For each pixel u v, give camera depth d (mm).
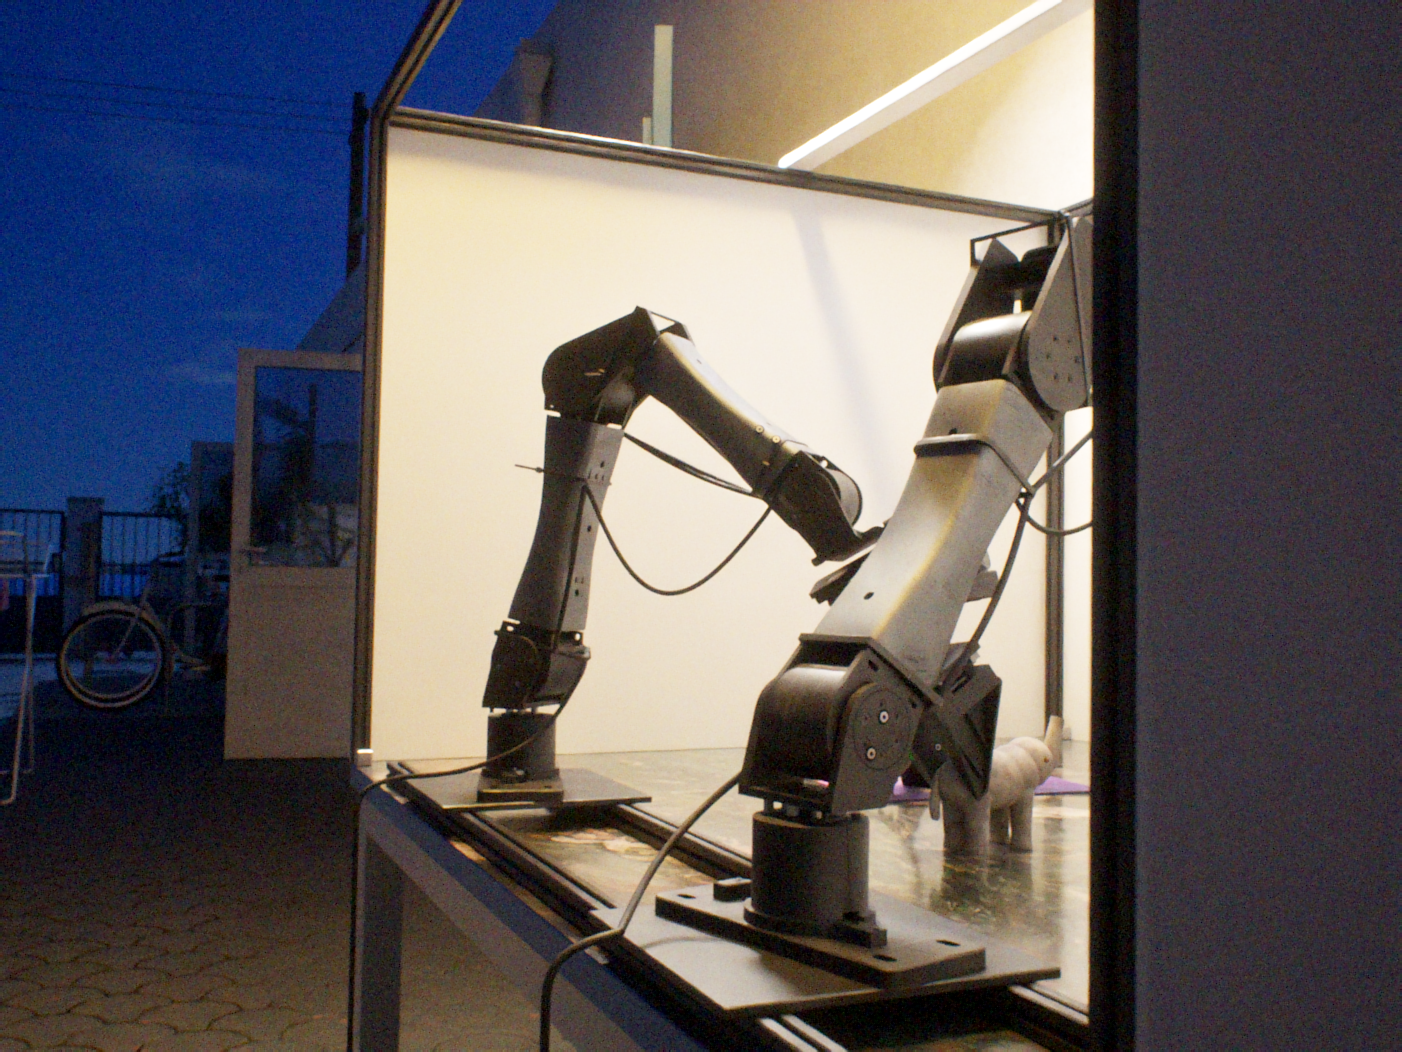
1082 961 789
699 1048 637
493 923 1014
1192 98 384
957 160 2425
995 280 874
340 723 6819
